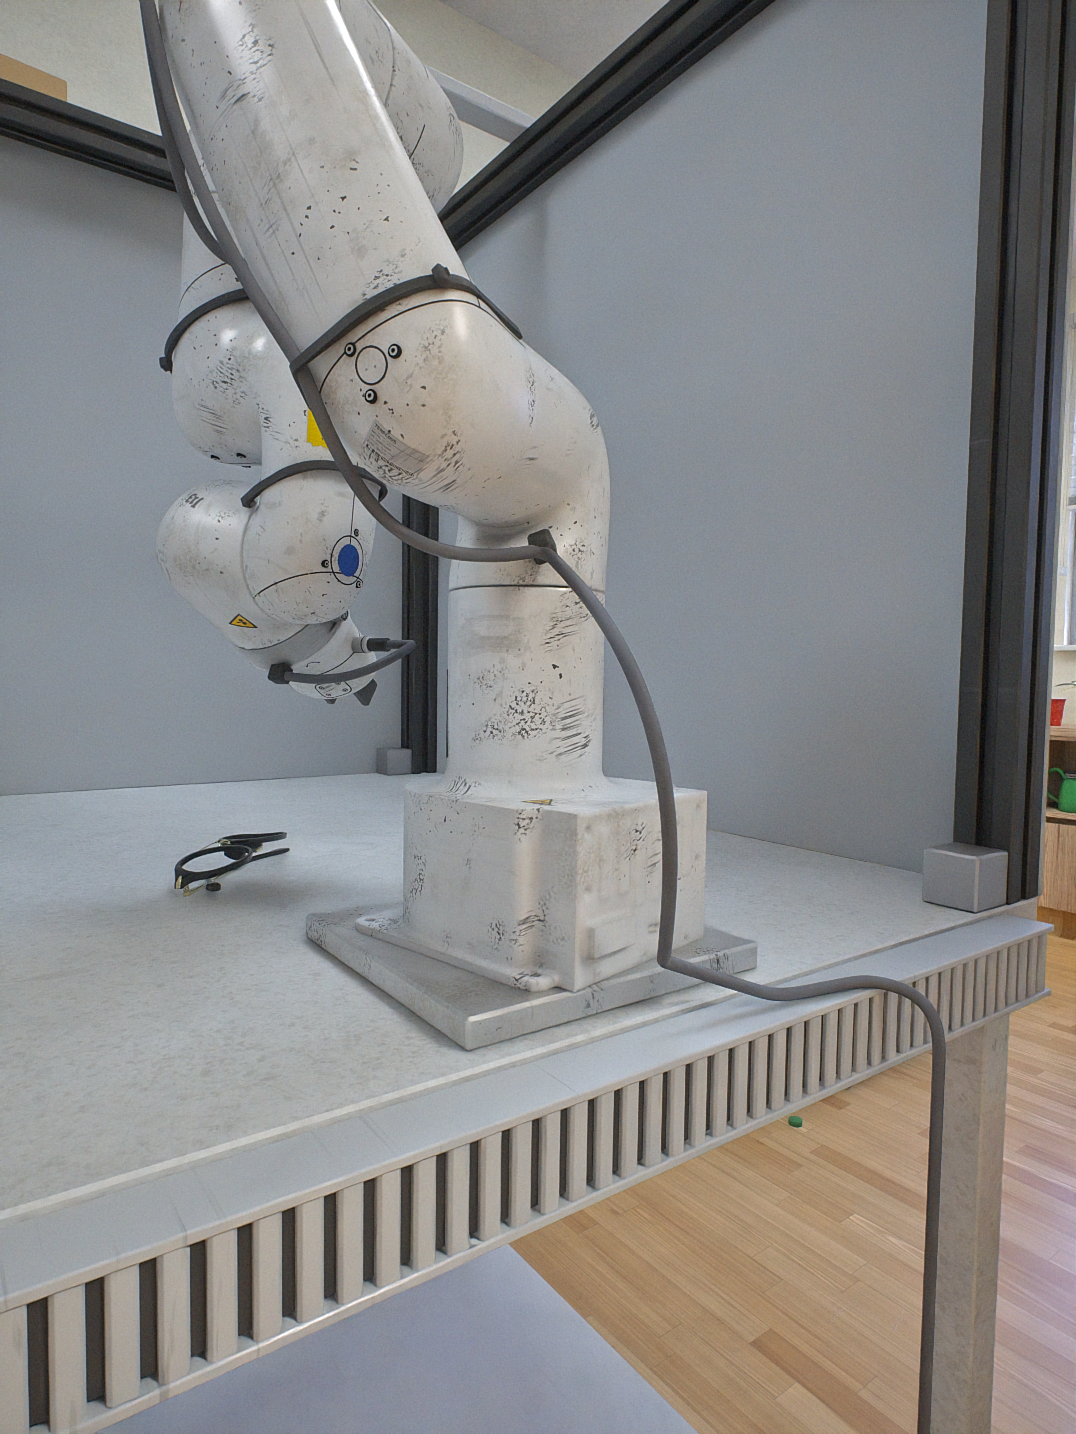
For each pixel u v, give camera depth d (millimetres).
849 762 687
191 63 337
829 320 694
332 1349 920
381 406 310
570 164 964
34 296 955
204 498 477
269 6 320
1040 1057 2177
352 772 1211
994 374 551
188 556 471
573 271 963
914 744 641
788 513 730
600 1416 841
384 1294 258
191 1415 836
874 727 668
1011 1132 1812
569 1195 302
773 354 740
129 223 1008
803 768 723
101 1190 238
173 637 1061
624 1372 895
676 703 844
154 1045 326
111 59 1635
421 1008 352
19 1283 203
